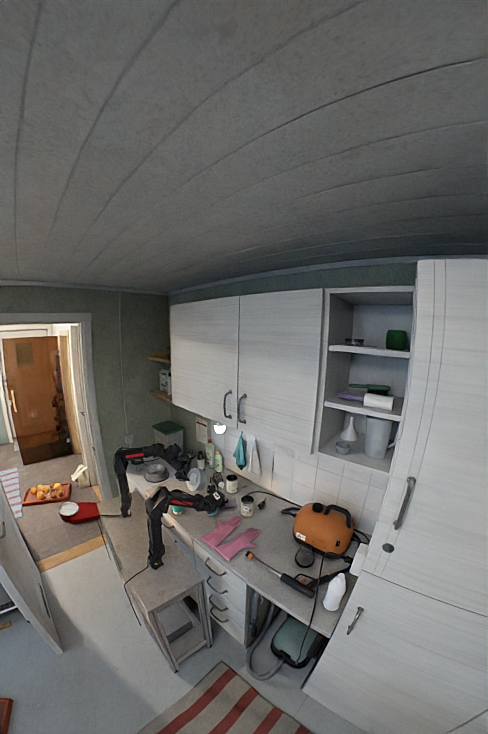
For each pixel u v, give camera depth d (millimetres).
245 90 232
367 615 515
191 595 1317
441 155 292
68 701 552
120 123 273
